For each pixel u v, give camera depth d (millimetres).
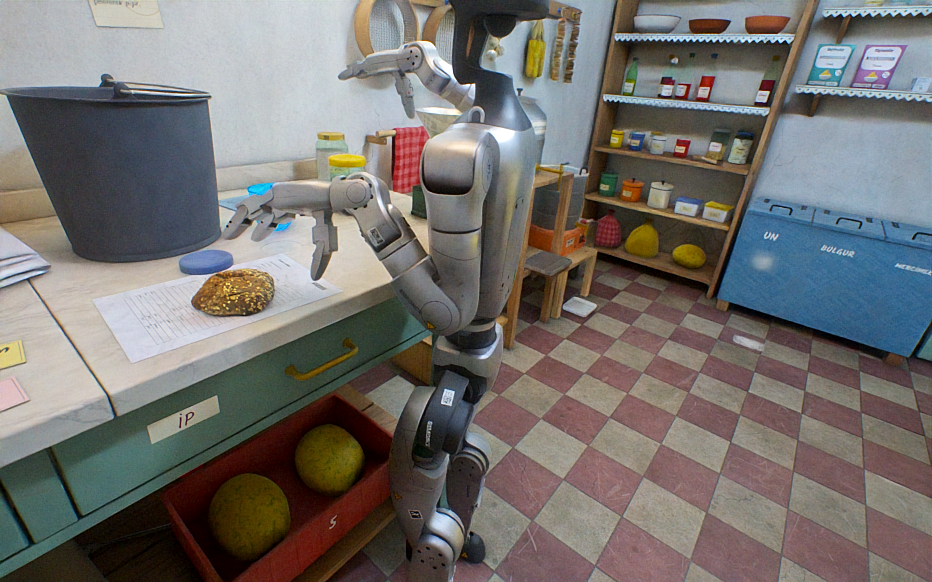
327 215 603
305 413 1210
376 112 1556
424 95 1707
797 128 2489
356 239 945
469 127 559
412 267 564
